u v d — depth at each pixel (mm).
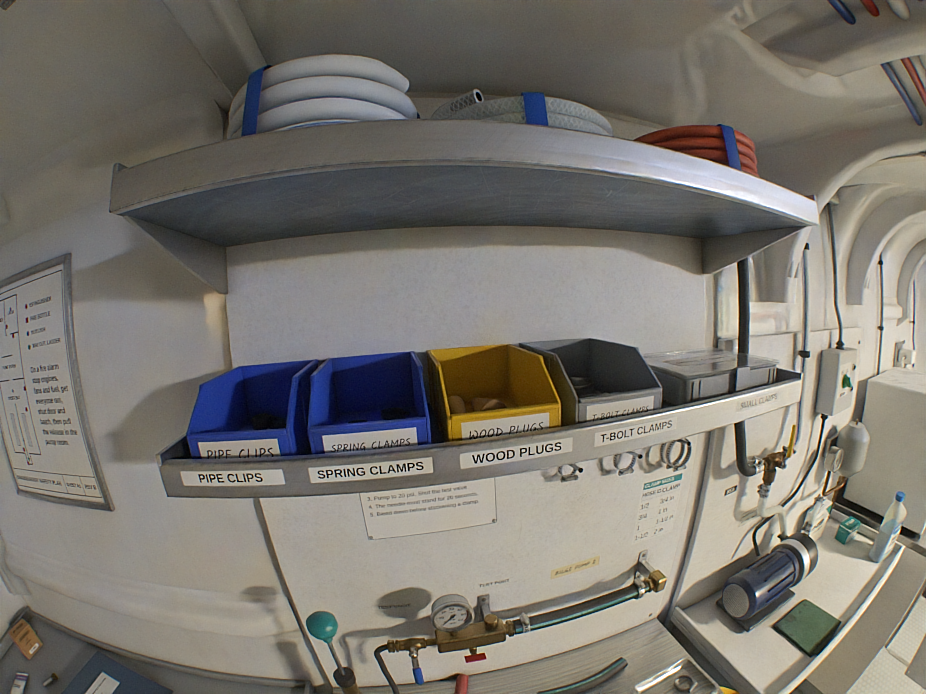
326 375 408
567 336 535
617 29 293
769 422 666
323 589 524
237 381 416
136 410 445
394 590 547
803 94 297
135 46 190
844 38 125
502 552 571
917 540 439
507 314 514
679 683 482
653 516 626
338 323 474
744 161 312
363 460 285
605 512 599
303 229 406
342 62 234
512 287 510
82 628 444
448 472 300
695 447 621
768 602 554
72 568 430
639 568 638
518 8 276
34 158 253
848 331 721
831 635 406
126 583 464
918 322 924
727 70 318
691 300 572
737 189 285
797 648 438
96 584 439
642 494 610
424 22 299
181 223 276
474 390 493
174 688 444
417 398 410
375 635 555
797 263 553
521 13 285
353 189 282
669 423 337
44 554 409
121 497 452
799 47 189
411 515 530
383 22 291
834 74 181
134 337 431
